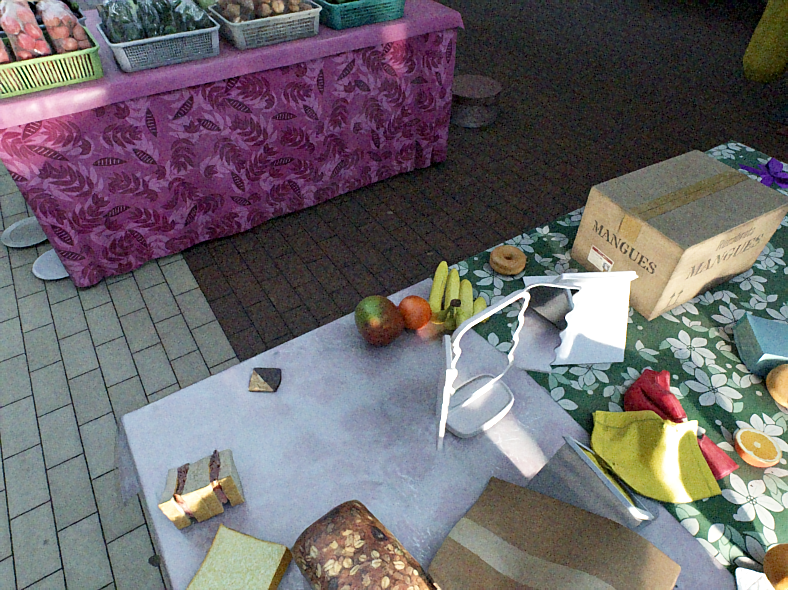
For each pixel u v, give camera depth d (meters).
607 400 1.055
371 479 0.931
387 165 2.976
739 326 1.171
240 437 0.989
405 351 1.144
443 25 2.622
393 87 2.694
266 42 2.256
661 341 1.168
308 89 2.437
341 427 1.007
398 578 0.702
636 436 0.959
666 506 0.899
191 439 0.985
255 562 0.792
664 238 1.095
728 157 1.761
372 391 1.067
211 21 2.162
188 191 2.414
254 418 1.019
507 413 1.033
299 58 2.309
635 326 1.201
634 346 1.157
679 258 1.079
